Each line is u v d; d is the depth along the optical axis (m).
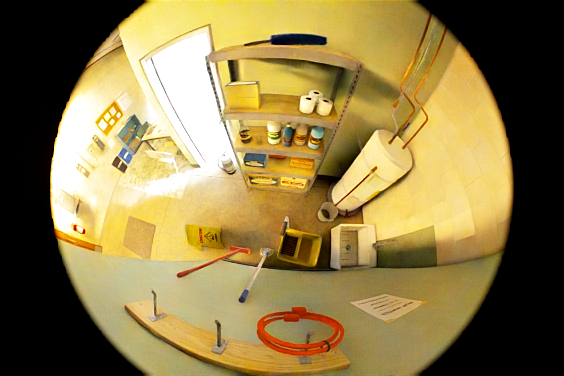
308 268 1.615
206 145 2.183
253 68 0.811
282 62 0.760
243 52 0.474
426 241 0.715
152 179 2.093
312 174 1.605
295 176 1.609
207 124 2.048
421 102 0.696
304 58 0.501
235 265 1.344
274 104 0.934
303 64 0.760
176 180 2.109
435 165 0.699
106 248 1.188
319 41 0.454
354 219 1.940
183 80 1.125
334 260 1.531
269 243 1.754
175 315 0.177
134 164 2.266
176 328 0.121
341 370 0.072
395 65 0.533
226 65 0.765
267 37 0.569
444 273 0.314
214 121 2.248
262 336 0.158
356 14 0.288
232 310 0.322
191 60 1.061
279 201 2.032
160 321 0.114
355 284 0.722
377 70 0.644
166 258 1.487
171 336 0.091
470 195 0.322
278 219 1.910
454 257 0.364
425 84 0.520
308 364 0.097
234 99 0.826
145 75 0.602
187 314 0.208
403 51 0.389
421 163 0.878
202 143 2.044
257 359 0.108
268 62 0.764
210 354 0.091
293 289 0.688
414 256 0.809
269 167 1.623
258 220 1.890
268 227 1.852
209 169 2.238
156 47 0.394
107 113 1.123
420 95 0.642
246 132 1.132
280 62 0.761
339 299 0.481
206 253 1.620
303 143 1.250
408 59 0.424
